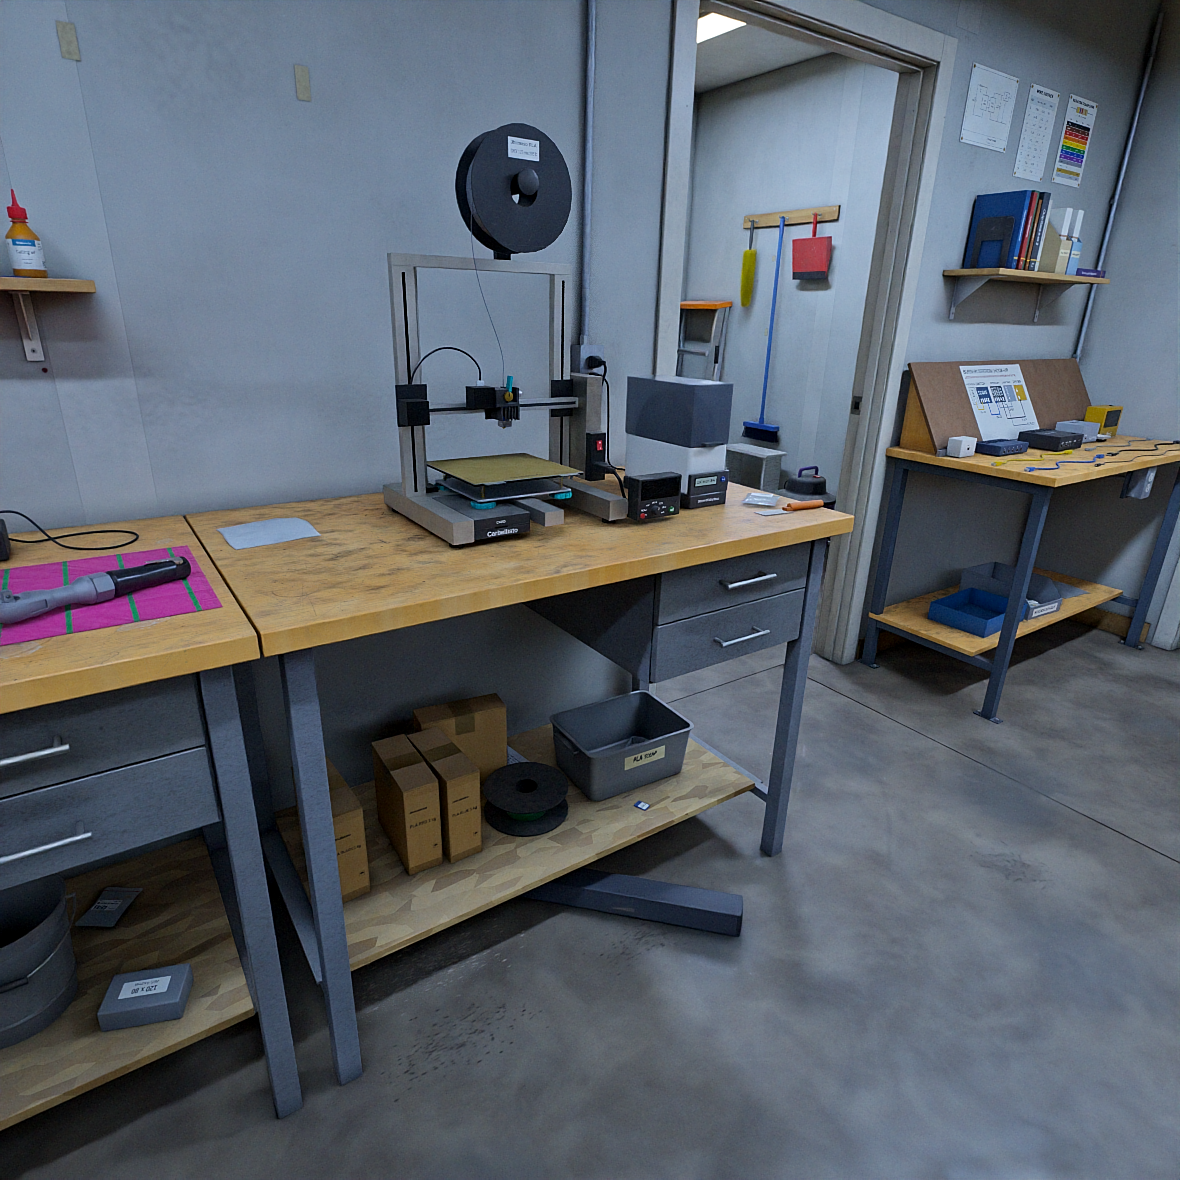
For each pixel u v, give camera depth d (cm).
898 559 297.3
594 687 224.3
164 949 136.1
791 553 157.2
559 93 163.0
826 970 157.3
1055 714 262.9
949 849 194.3
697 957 159.6
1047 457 257.4
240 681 155.9
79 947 136.0
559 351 151.1
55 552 122.4
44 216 121.5
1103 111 282.1
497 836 167.5
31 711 86.7
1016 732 250.6
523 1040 140.5
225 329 141.0
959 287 263.2
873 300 255.7
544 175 130.5
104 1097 128.5
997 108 246.7
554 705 217.4
